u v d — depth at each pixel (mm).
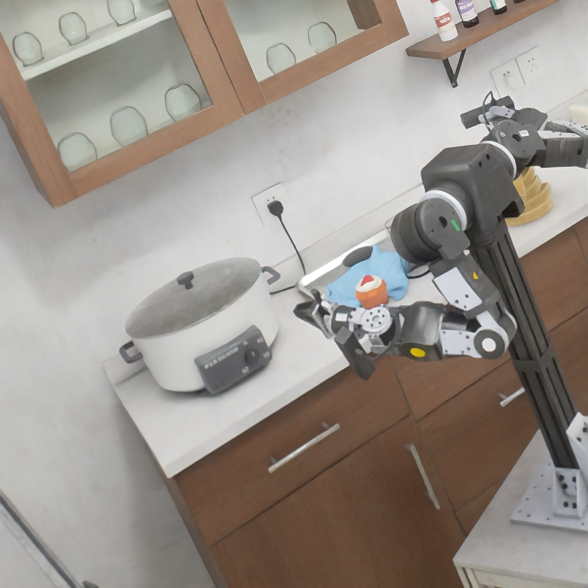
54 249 2478
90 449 2525
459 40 2741
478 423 2444
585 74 3147
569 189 2657
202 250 2637
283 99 2723
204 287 2380
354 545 2310
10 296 2436
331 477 2282
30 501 2466
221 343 2284
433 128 2921
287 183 2733
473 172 1934
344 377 2290
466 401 2429
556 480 2120
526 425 2504
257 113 2693
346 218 2810
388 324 1928
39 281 2464
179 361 2281
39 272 2464
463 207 1912
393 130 2866
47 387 2477
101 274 2527
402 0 2870
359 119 2821
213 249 2649
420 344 1880
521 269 2053
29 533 1302
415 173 2899
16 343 2444
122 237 2547
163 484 2606
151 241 2579
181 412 2282
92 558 2533
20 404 2451
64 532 2502
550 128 2257
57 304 2483
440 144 2932
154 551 2599
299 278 2735
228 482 2178
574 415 2122
